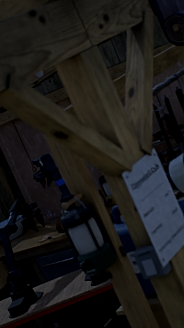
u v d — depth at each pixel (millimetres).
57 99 5251
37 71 2001
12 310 4435
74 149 2113
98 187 5404
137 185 2222
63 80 2231
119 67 4954
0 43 1914
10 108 1952
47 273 5042
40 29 2057
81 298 4332
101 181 5137
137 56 2447
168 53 3166
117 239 2517
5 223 5678
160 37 4769
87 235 2409
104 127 2221
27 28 2014
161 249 2234
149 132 2331
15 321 4399
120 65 4946
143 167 2272
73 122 2046
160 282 2311
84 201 2489
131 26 2434
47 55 2052
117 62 4962
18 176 5695
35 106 1941
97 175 5374
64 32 2140
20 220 5497
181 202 2670
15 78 1906
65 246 4893
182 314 2313
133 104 2376
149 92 2392
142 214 2204
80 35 2198
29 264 5349
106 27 2317
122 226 2681
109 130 2216
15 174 5702
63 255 4930
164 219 2288
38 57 2019
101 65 2242
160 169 2343
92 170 5379
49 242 4940
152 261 2243
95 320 5294
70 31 2164
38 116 1979
